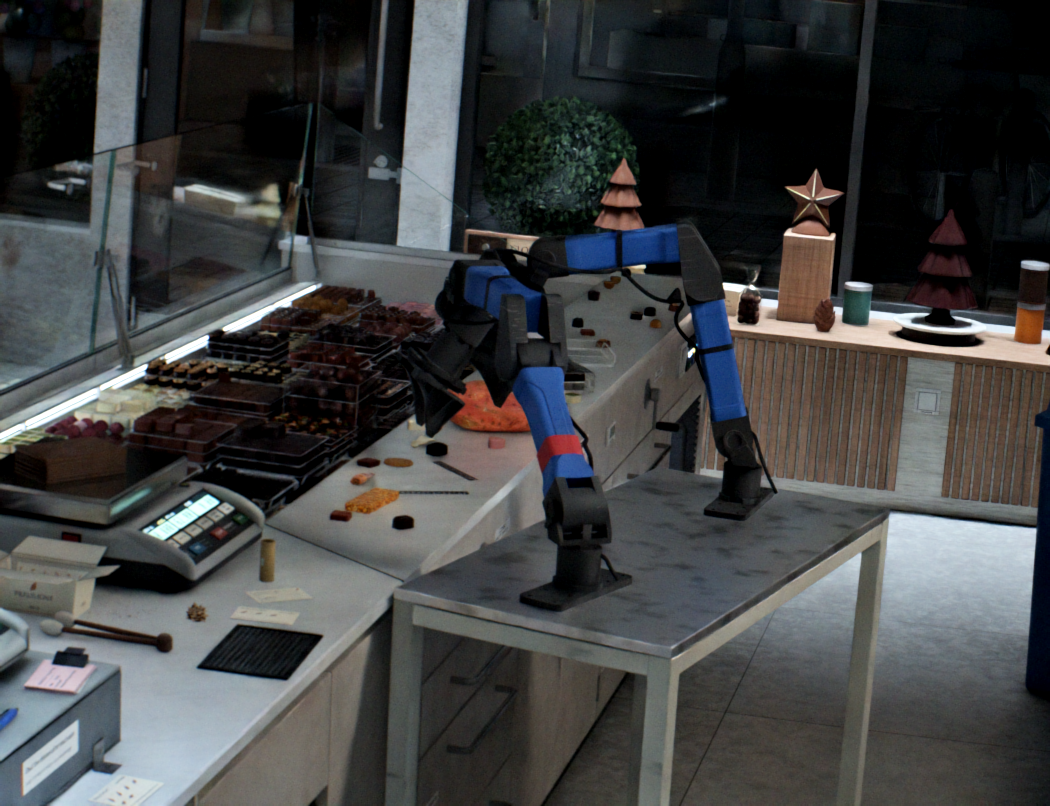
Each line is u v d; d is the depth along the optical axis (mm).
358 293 6073
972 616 6569
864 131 8123
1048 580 5884
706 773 5183
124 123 8207
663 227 3850
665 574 3501
